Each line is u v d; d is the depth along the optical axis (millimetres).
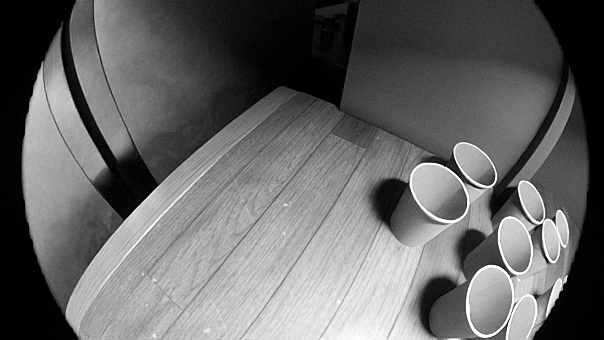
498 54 263
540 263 222
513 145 340
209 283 280
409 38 348
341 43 1015
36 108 123
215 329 239
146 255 288
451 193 314
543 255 216
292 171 417
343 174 422
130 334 198
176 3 296
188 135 498
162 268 281
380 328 254
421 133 462
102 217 339
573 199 344
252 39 528
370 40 391
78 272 277
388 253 329
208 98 503
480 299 236
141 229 314
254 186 391
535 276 272
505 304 182
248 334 241
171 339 215
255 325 250
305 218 360
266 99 554
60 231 229
